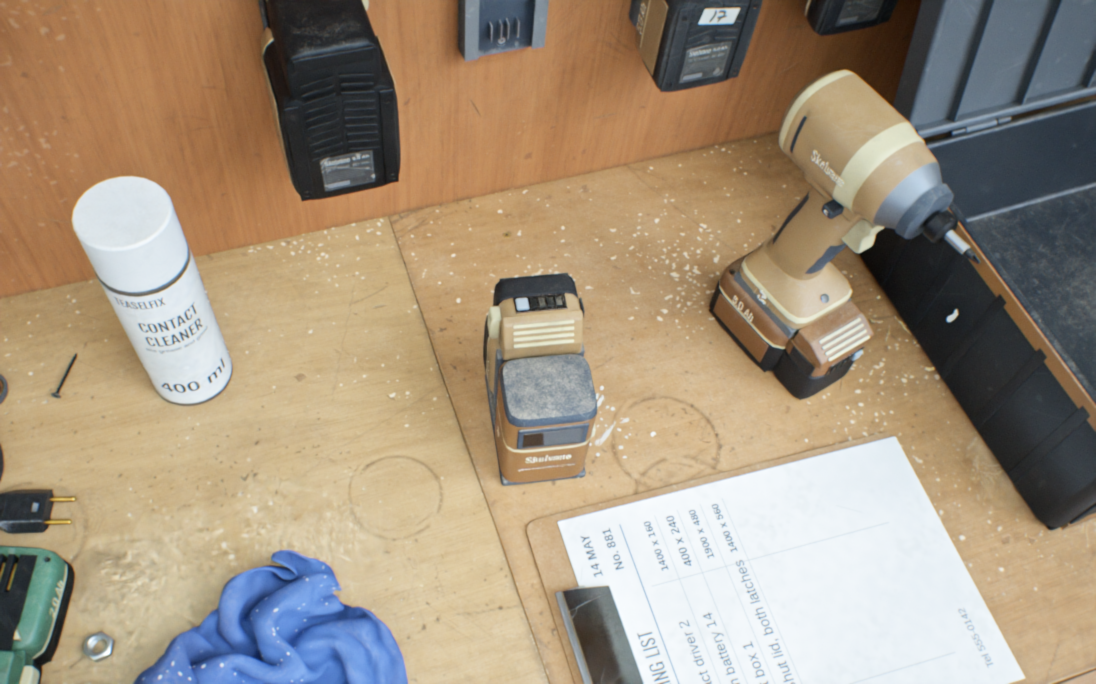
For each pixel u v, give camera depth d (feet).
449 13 2.447
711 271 2.979
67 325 2.753
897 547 2.544
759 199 3.134
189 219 2.754
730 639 2.398
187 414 2.636
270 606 2.235
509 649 2.370
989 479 2.677
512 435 2.349
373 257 2.932
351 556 2.464
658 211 3.085
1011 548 2.578
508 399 2.307
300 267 2.899
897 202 2.129
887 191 2.125
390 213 3.002
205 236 2.831
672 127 3.084
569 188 3.111
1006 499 2.649
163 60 2.299
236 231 2.854
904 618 2.450
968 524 2.606
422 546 2.488
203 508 2.505
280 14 2.058
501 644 2.375
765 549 2.521
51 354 2.704
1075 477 2.418
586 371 2.355
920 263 2.743
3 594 2.200
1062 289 2.983
